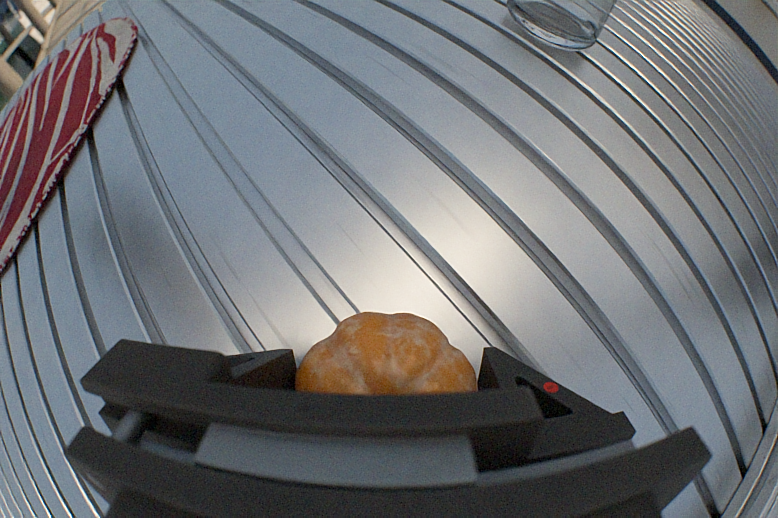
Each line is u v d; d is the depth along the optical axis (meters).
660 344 0.118
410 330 0.092
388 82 0.165
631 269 0.139
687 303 0.122
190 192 0.151
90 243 0.147
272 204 0.146
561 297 0.128
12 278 0.145
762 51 0.284
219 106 0.168
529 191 0.143
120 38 0.212
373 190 0.147
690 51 0.193
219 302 0.144
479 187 0.148
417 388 0.083
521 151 0.160
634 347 0.119
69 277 0.141
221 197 0.149
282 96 0.166
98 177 0.171
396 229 0.152
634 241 0.133
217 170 0.153
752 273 0.122
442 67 0.168
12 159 0.181
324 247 0.139
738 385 0.103
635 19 0.201
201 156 0.157
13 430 0.111
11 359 0.130
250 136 0.159
